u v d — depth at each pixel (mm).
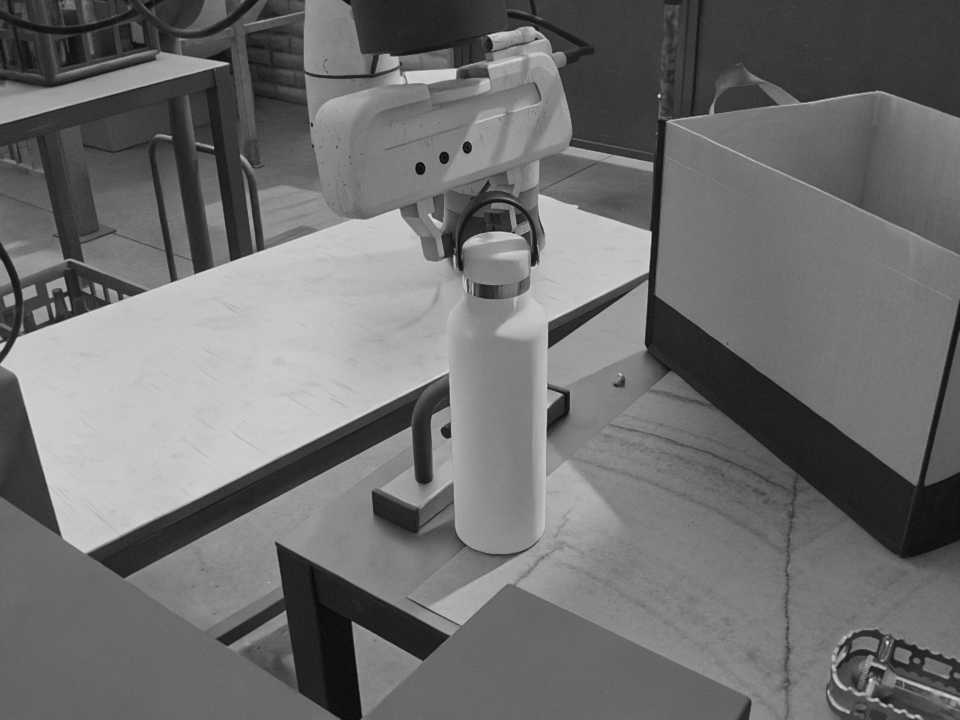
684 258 991
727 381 962
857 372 791
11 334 804
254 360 1182
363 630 1821
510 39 707
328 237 1514
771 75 3587
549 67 719
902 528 776
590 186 3885
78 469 993
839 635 710
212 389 1125
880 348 761
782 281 855
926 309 709
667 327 1046
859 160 1086
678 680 169
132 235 3547
